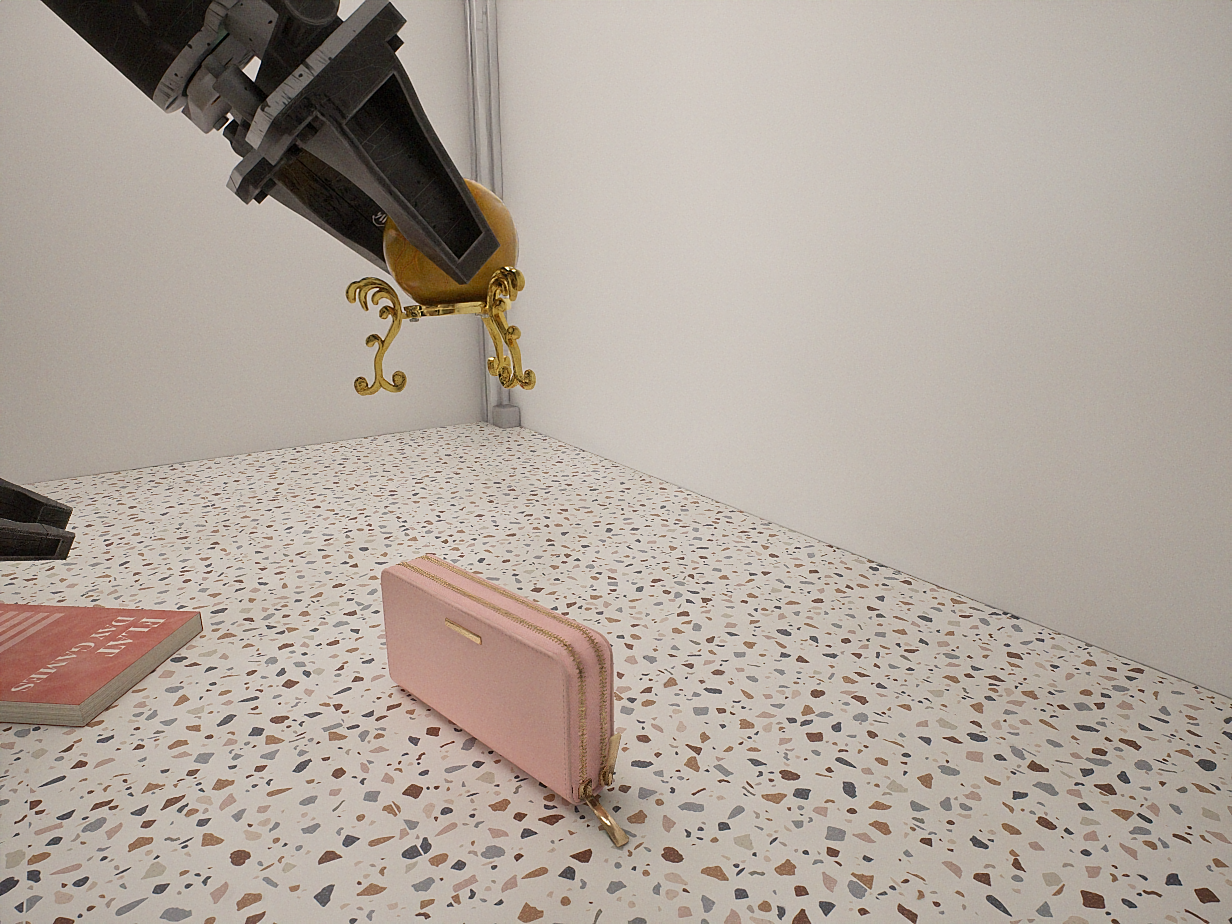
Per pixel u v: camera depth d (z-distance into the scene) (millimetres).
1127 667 603
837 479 830
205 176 1108
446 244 254
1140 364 576
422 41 1240
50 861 409
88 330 1066
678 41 926
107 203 1048
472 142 1313
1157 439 575
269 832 432
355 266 1257
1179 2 522
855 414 798
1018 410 658
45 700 524
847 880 400
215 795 461
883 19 704
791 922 375
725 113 882
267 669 599
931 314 711
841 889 394
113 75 1021
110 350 1087
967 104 653
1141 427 582
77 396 1076
